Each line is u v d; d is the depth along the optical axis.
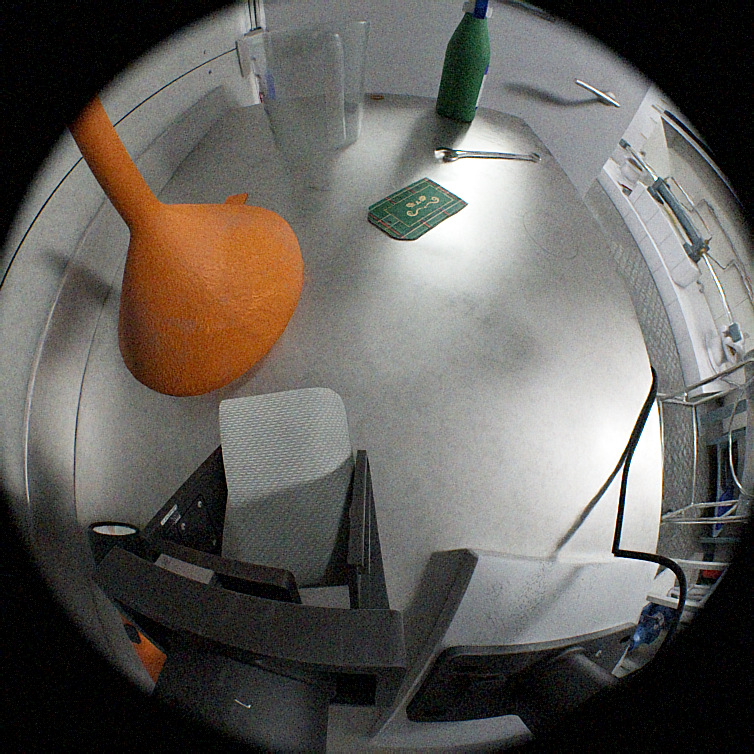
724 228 0.839
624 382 0.181
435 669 0.098
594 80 0.240
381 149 0.248
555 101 0.350
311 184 0.224
